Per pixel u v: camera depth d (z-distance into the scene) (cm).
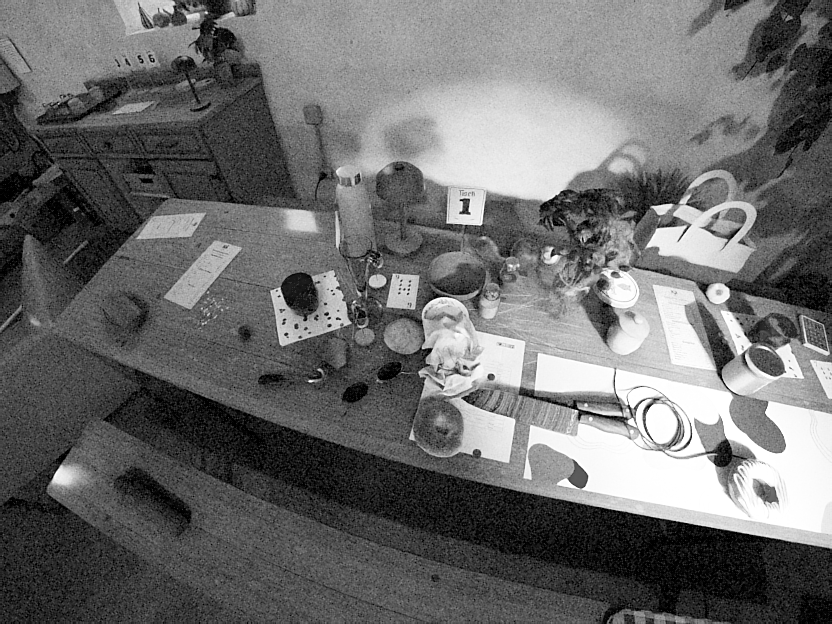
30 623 91.2
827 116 82.1
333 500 119.3
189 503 76.2
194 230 91.4
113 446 84.6
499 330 68.0
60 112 149.5
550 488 50.6
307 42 129.2
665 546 97.7
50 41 149.5
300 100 153.3
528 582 100.3
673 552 100.4
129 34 140.3
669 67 99.6
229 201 153.9
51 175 181.2
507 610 61.8
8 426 81.1
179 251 86.9
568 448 53.9
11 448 84.4
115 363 104.6
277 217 92.0
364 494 120.3
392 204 193.5
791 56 83.4
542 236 124.4
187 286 78.8
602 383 60.1
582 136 130.8
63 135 145.0
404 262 79.5
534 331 67.5
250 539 71.7
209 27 115.2
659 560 99.6
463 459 54.3
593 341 65.4
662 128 116.5
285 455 129.4
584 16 96.9
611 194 49.5
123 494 73.5
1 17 141.7
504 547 107.3
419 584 65.9
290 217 91.5
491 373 62.7
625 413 54.5
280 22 124.2
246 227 90.5
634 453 52.3
